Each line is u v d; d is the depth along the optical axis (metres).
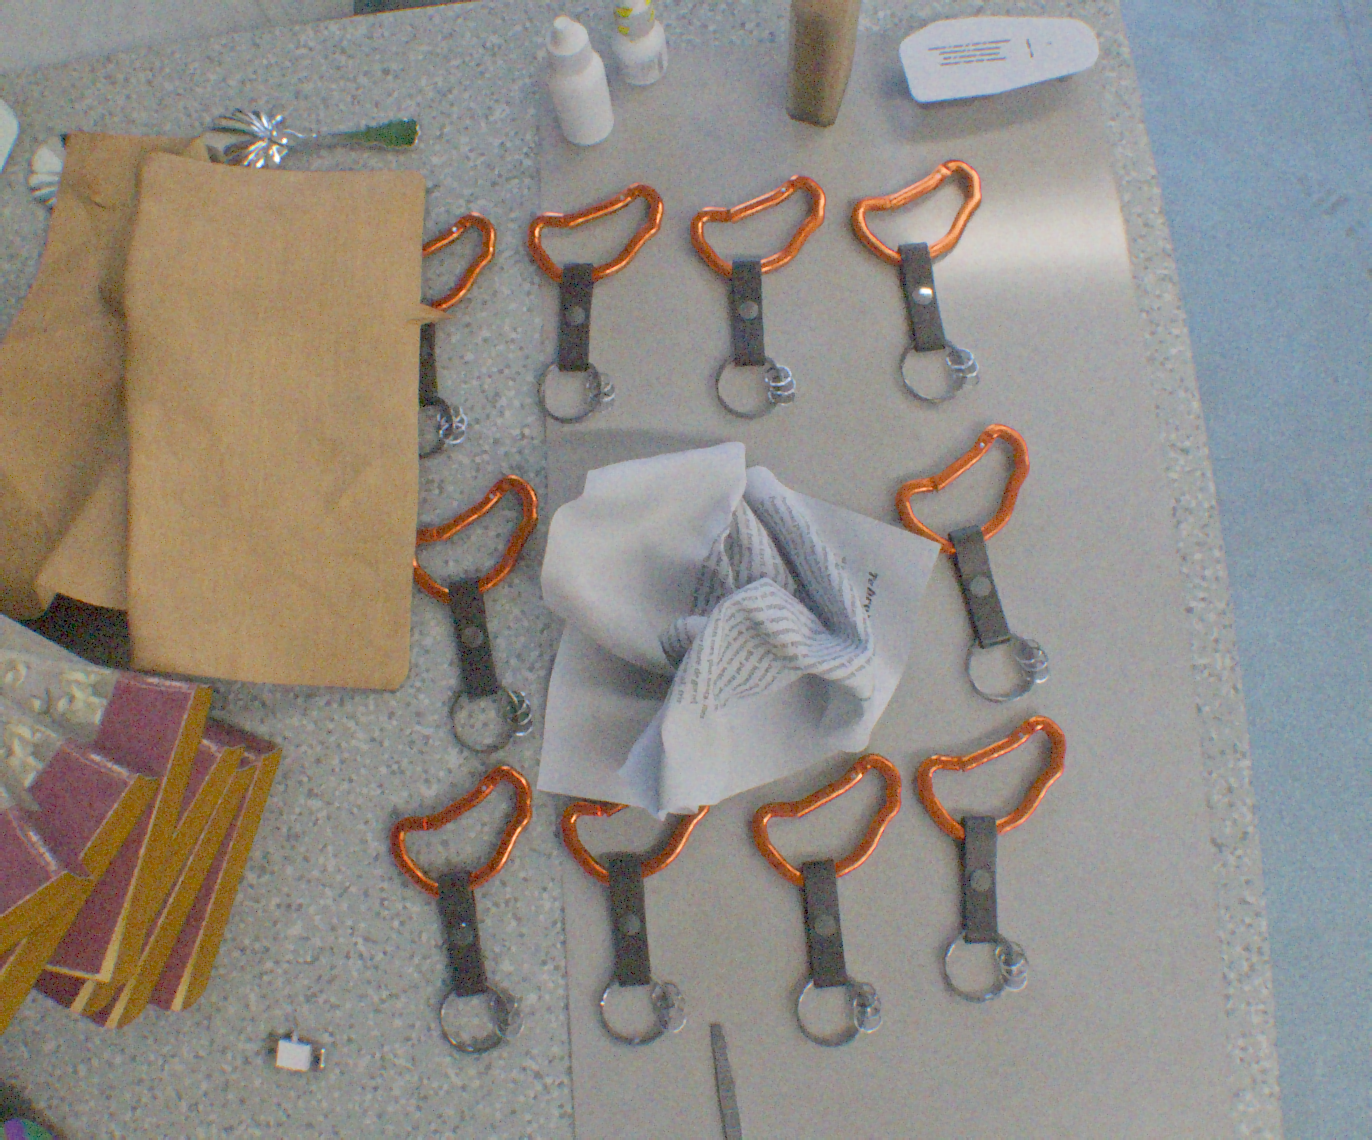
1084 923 0.425
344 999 0.437
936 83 0.477
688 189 0.496
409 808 0.450
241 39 0.529
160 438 0.424
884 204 0.481
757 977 0.429
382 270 0.473
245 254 0.458
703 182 0.496
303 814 0.452
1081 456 0.462
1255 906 0.422
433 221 0.501
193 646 0.420
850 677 0.391
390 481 0.463
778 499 0.446
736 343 0.473
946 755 0.435
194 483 0.430
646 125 0.503
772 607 0.396
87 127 0.525
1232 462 1.365
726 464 0.443
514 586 0.466
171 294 0.444
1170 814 0.431
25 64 0.710
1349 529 1.339
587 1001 0.431
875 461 0.466
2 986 0.319
